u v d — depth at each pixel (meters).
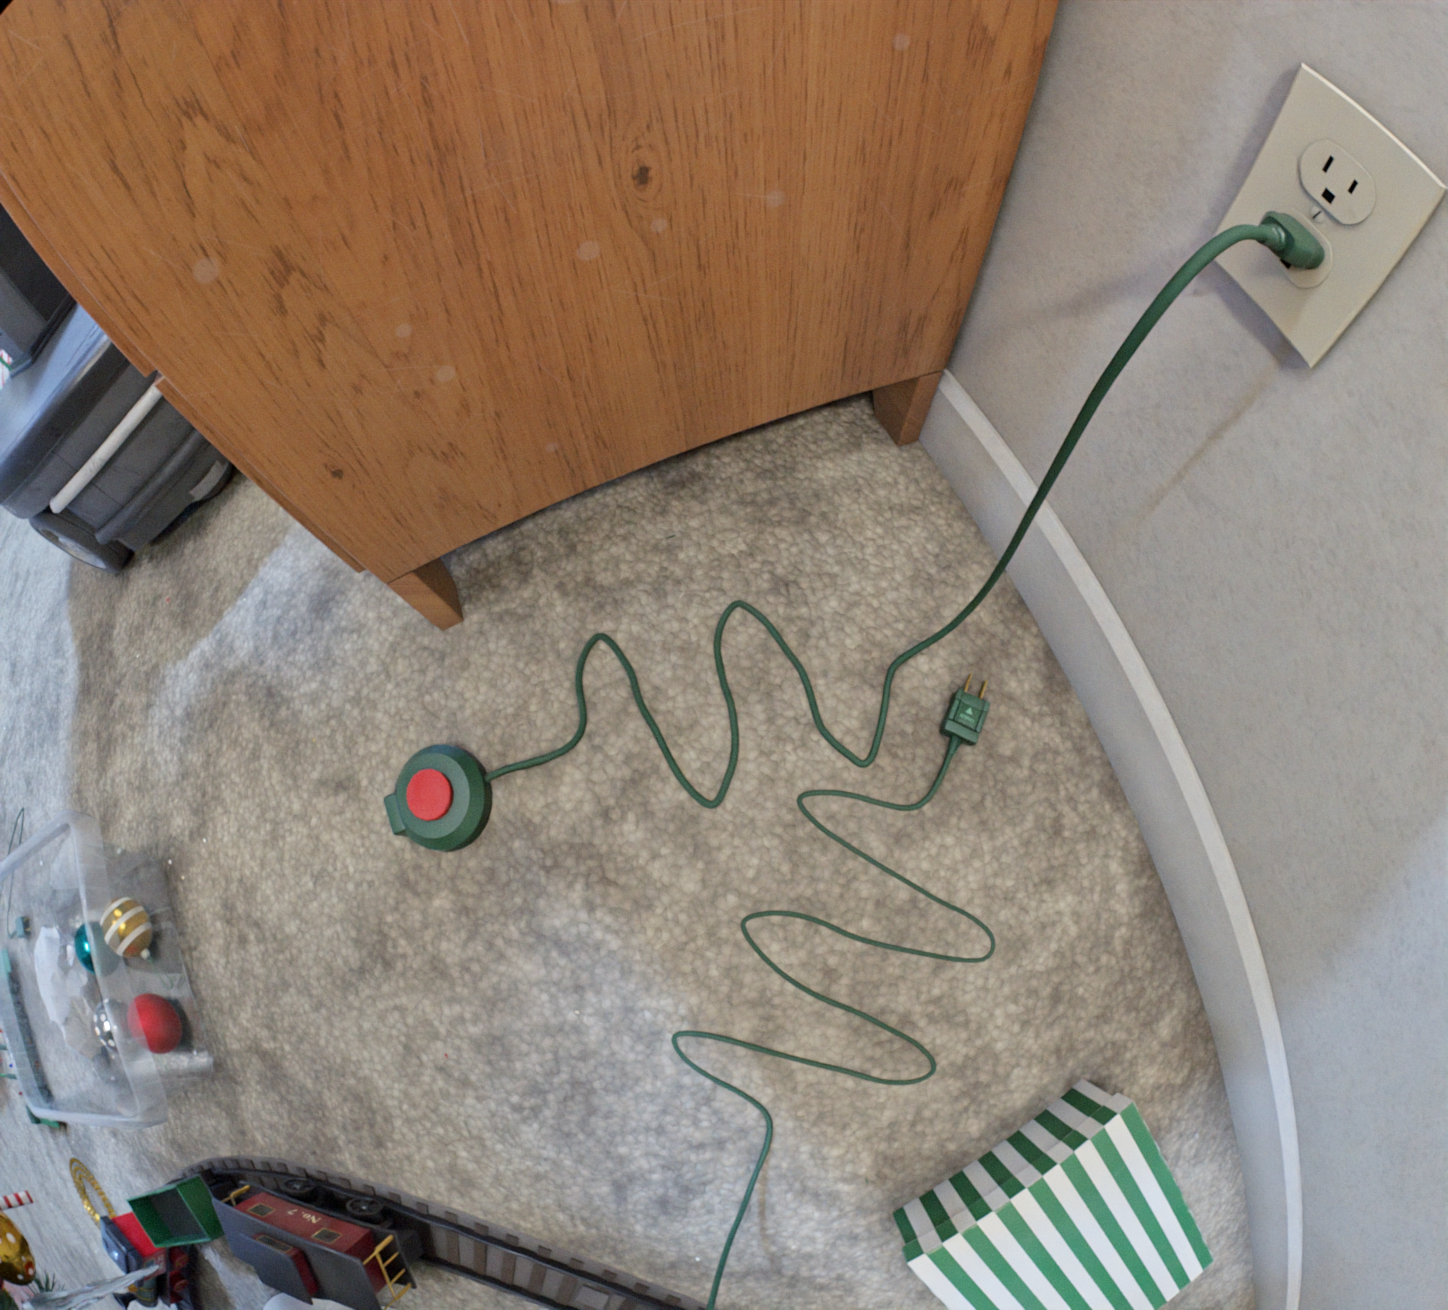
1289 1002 0.244
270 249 0.141
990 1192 0.267
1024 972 0.355
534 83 0.136
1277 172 0.107
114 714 0.426
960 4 0.135
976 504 0.449
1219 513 0.237
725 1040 0.348
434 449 0.282
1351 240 0.095
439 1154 0.316
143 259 0.106
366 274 0.176
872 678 0.423
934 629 0.434
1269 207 0.122
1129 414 0.269
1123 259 0.216
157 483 0.396
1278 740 0.239
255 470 0.238
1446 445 0.097
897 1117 0.327
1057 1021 0.342
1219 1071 0.311
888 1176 0.312
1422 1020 0.125
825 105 0.182
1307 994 0.227
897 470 0.478
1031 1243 0.231
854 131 0.199
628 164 0.185
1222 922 0.303
